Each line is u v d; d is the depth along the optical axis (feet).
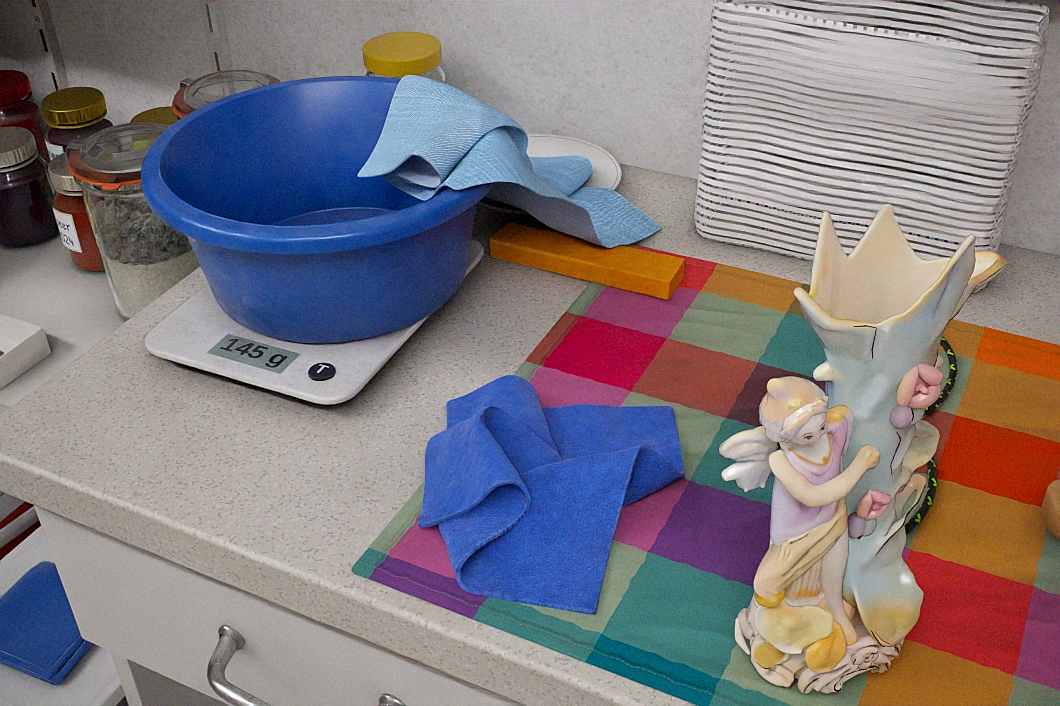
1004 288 2.922
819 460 1.701
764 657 1.936
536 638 2.057
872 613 1.875
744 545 2.228
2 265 3.874
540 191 2.673
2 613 4.828
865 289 1.738
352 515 2.316
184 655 2.768
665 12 3.183
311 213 3.126
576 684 1.988
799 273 2.994
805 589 1.852
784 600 1.865
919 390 1.672
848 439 1.745
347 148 3.075
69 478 2.417
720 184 2.994
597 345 2.754
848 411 1.705
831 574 1.840
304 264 2.481
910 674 1.981
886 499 1.803
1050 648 2.020
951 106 2.629
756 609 1.867
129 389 2.654
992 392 2.587
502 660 2.044
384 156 2.892
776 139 2.886
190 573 2.545
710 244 3.115
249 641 2.589
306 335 2.639
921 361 1.654
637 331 2.796
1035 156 2.942
